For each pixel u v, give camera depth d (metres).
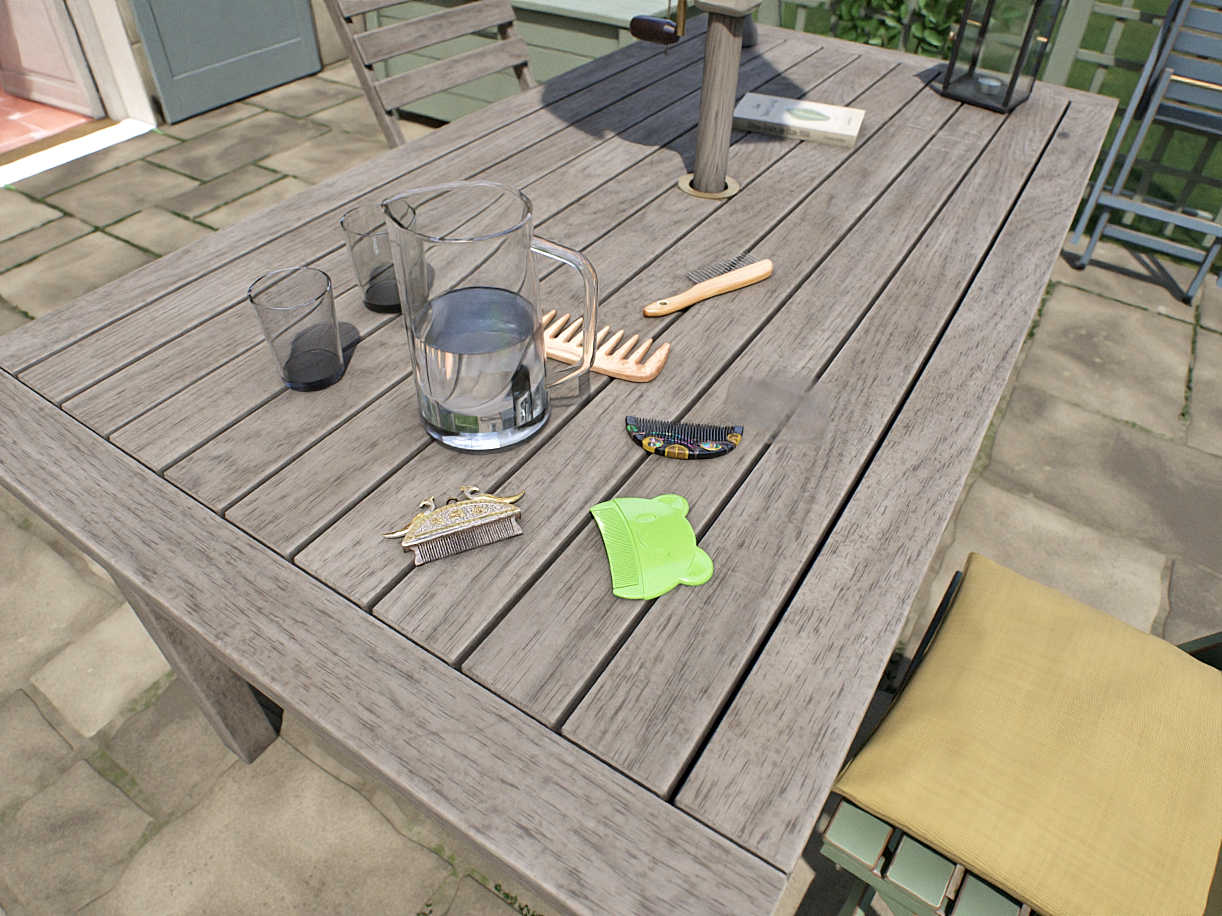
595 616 0.520
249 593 0.526
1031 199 1.014
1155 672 0.704
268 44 3.325
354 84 3.490
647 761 0.446
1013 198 1.014
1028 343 2.083
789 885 1.079
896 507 0.597
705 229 0.921
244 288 0.810
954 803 0.638
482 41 2.691
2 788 1.143
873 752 0.686
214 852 1.092
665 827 0.419
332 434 0.645
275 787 1.165
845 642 0.508
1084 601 1.450
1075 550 1.542
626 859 0.406
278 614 0.514
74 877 1.057
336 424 0.657
